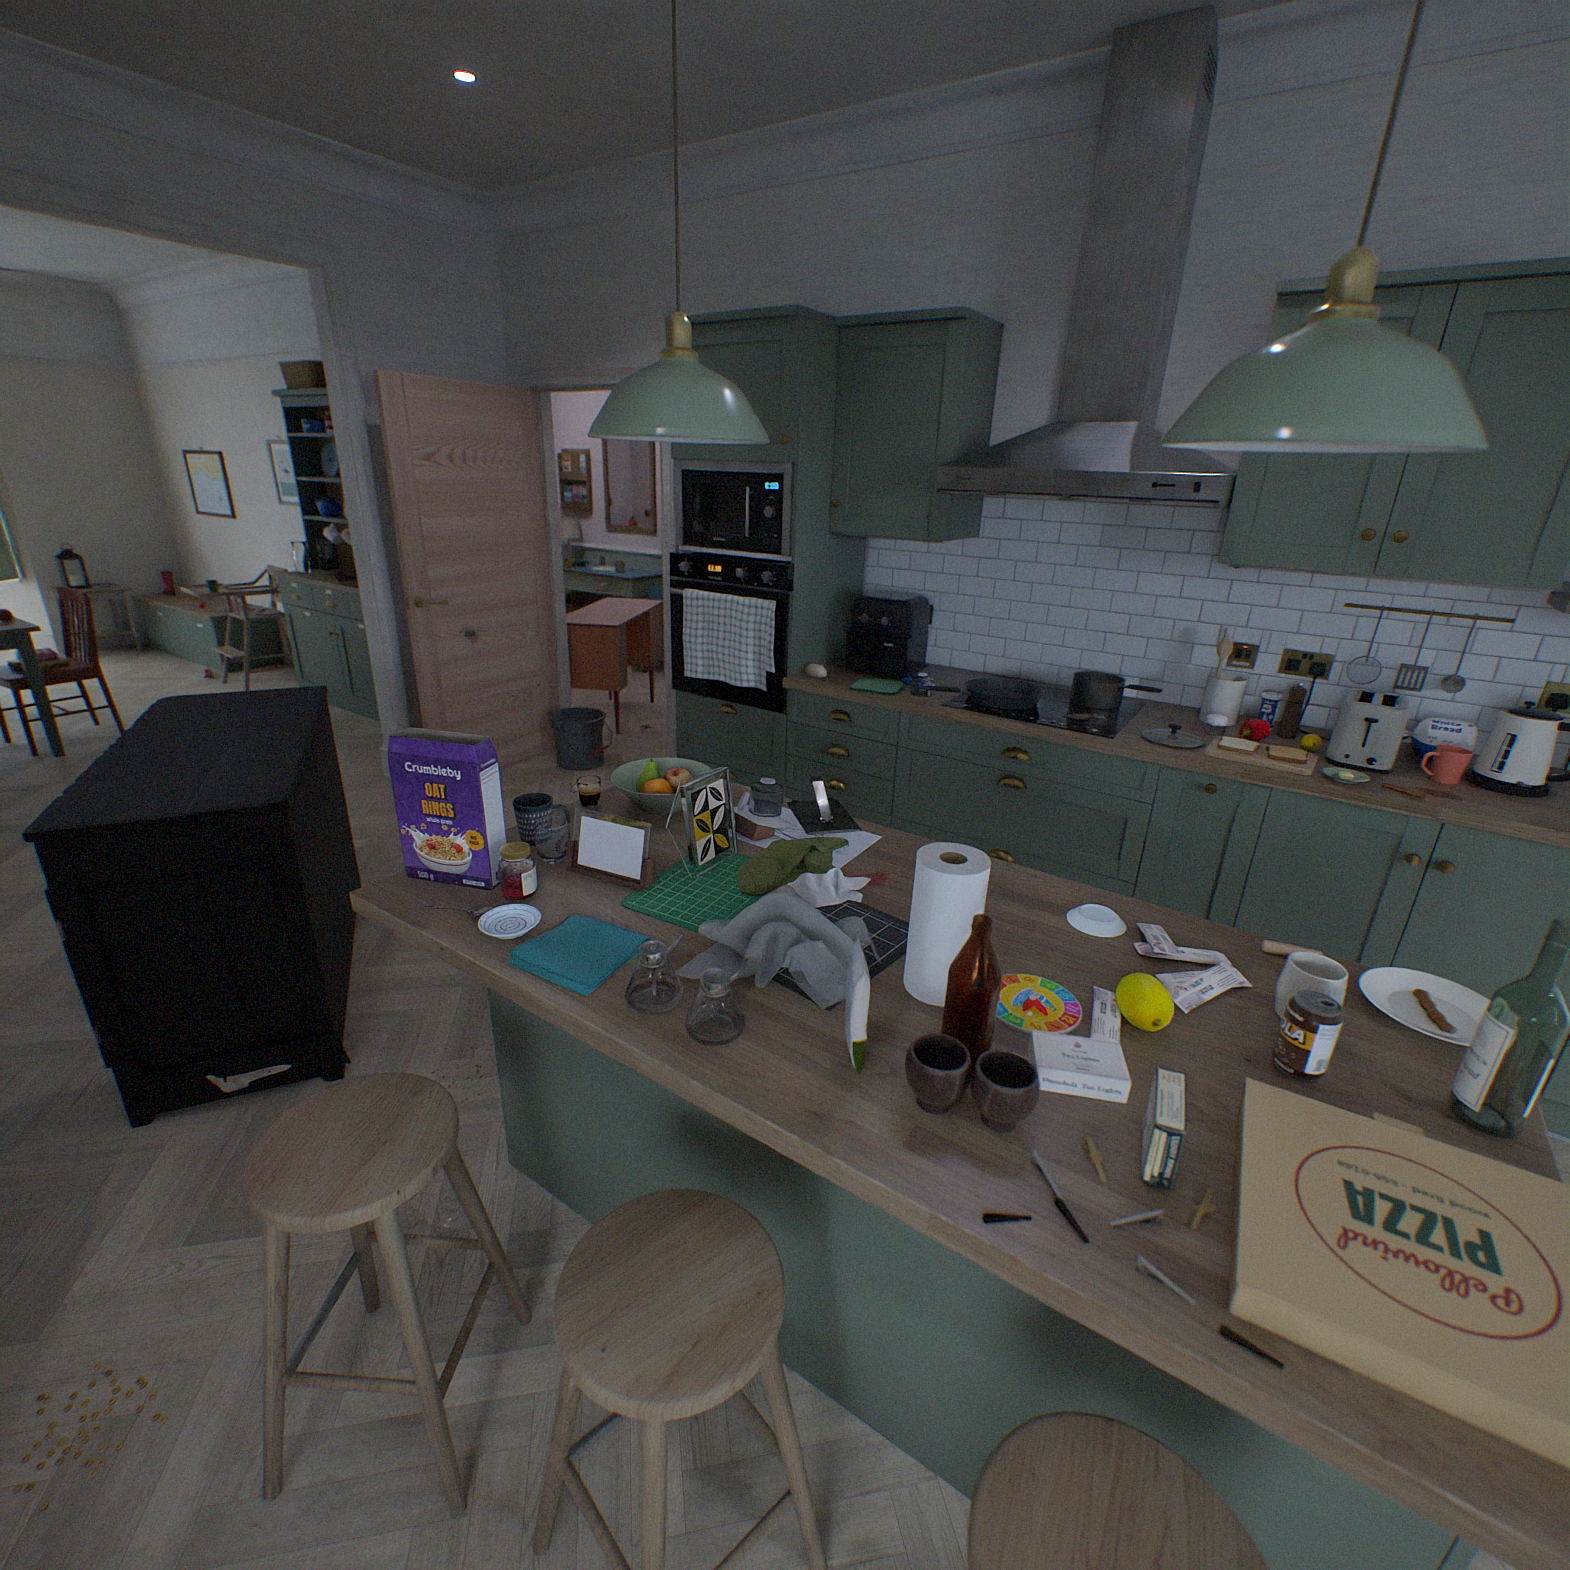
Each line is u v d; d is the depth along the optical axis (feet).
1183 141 7.500
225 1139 6.823
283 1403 4.366
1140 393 8.263
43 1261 5.754
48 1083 7.357
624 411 3.969
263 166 10.676
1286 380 2.528
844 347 9.603
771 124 9.930
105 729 16.588
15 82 8.654
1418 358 2.440
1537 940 6.824
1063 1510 2.803
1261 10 7.183
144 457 23.111
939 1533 4.440
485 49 8.343
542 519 14.774
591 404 22.685
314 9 7.698
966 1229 2.860
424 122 10.217
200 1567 4.207
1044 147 8.818
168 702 8.904
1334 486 7.393
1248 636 9.041
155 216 9.898
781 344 9.152
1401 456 7.051
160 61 8.837
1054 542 9.929
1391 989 4.267
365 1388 4.265
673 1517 4.470
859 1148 3.185
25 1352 5.174
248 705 8.900
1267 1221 2.754
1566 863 6.552
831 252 10.473
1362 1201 2.844
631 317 12.529
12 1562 4.202
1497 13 6.654
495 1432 4.833
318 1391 5.013
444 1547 4.315
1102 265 8.129
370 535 12.993
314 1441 4.759
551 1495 4.082
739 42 8.038
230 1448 4.712
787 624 10.193
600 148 10.871
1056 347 9.316
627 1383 3.138
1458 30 6.815
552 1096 5.954
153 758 7.305
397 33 8.085
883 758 9.977
